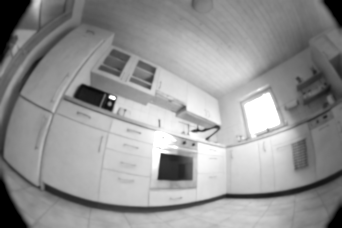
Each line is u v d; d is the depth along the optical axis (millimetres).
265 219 449
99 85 1414
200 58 1988
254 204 875
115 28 1386
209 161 1469
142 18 1294
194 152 1340
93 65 1166
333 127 388
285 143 994
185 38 1636
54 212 205
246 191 1199
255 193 1117
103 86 1438
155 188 935
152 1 1044
